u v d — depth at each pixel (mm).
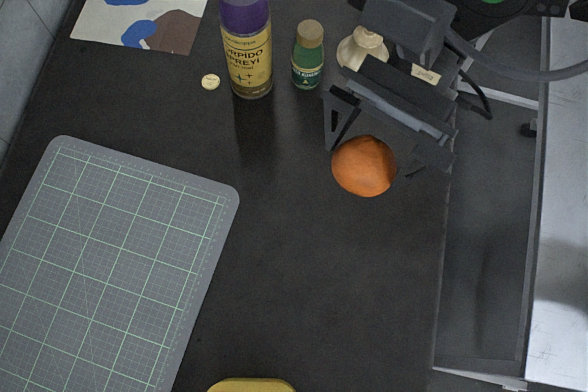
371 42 662
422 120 368
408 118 366
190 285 605
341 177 411
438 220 641
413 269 620
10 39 635
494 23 302
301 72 650
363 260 623
